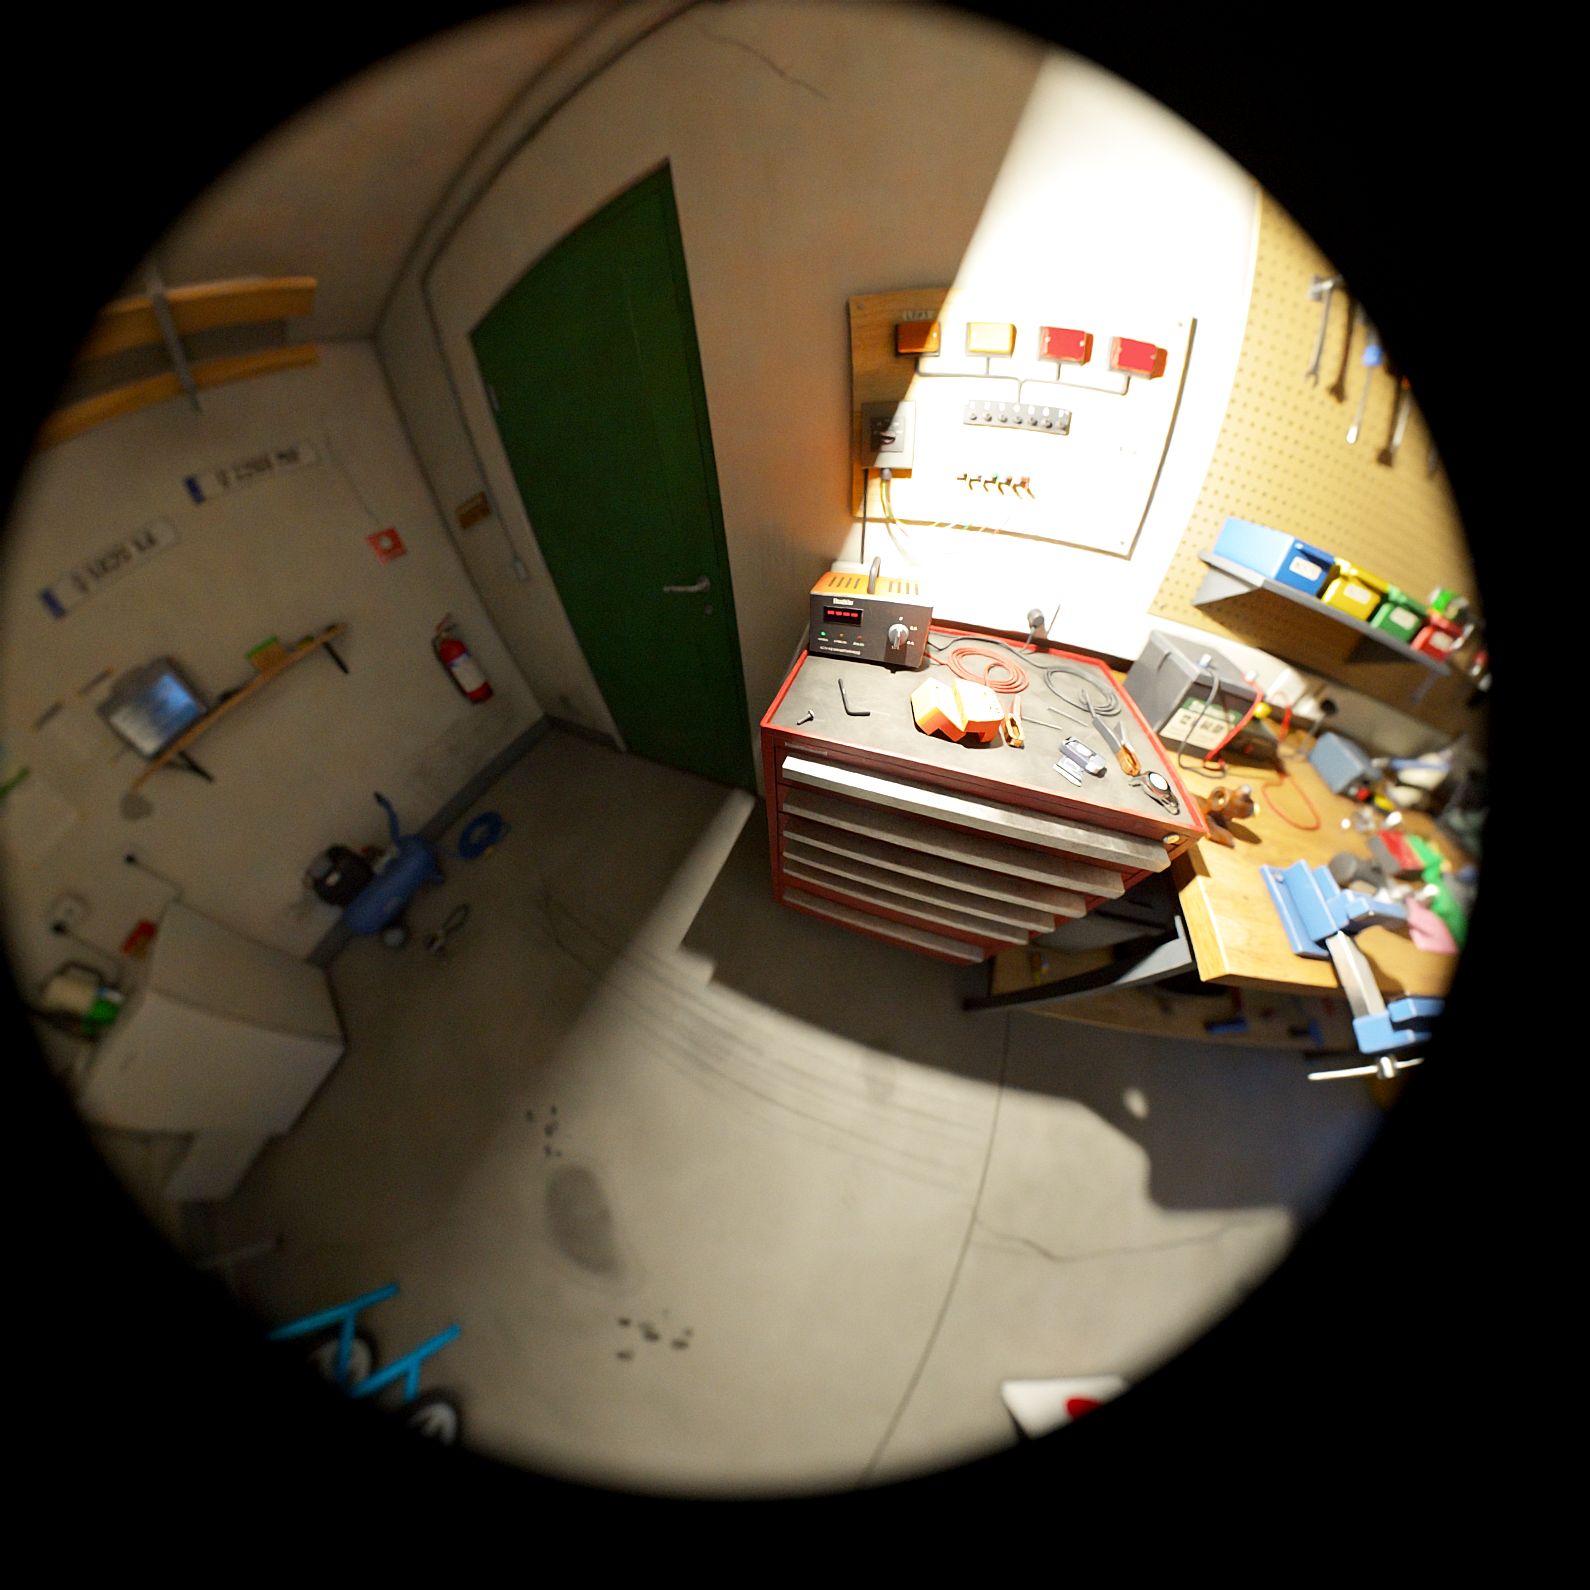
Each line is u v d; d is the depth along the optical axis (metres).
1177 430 0.196
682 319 0.435
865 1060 0.712
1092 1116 0.388
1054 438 0.319
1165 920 0.391
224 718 0.560
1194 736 0.318
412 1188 0.365
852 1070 0.698
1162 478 0.255
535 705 2.040
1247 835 0.210
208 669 0.484
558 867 1.358
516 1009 0.893
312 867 0.776
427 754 1.431
